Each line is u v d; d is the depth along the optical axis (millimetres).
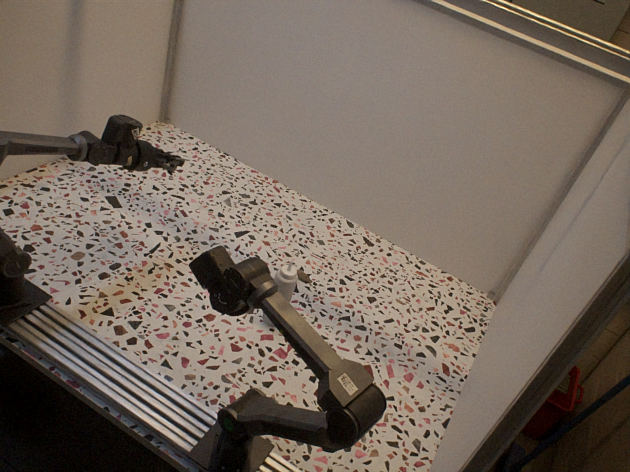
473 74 1601
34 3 1462
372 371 1466
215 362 1351
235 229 1778
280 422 970
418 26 1614
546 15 1642
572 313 763
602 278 709
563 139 1565
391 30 1653
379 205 1920
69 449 1842
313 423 927
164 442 1147
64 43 1609
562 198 1614
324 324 1554
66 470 1787
